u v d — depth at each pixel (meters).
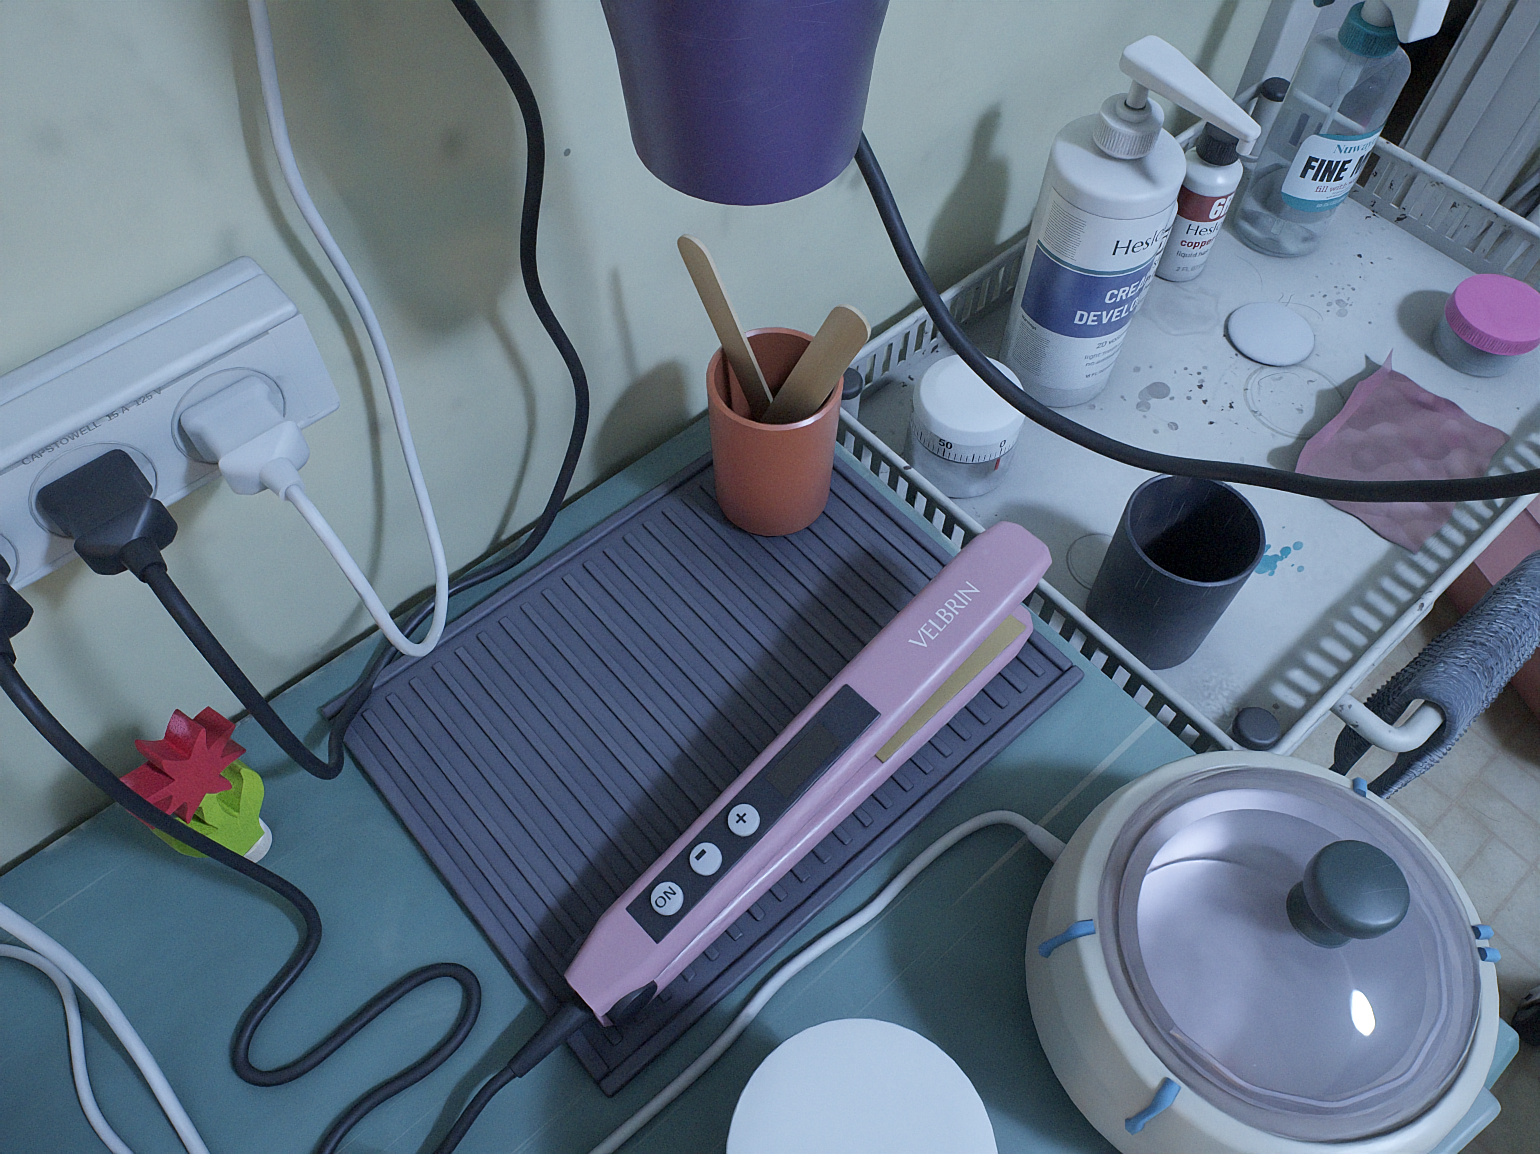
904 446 0.682
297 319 0.377
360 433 0.477
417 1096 0.439
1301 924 0.361
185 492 0.392
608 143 0.465
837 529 0.574
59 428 0.345
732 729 0.516
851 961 0.467
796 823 0.443
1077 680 0.529
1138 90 0.556
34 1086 0.439
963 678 0.513
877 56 0.544
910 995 0.461
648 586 0.553
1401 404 0.711
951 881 0.485
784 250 0.595
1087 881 0.400
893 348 0.690
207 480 0.395
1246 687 0.608
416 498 0.527
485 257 0.461
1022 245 0.714
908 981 0.464
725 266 0.570
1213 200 0.708
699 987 0.457
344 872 0.484
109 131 0.333
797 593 0.554
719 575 0.559
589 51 0.429
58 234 0.342
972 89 0.615
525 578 0.553
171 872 0.483
